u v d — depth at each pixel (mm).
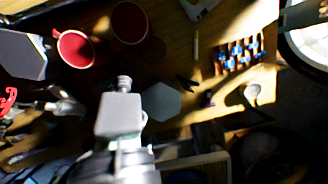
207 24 295
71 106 312
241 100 376
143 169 70
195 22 293
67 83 344
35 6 253
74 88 350
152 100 278
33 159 452
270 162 792
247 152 731
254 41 296
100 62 258
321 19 255
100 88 299
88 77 339
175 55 321
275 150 672
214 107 383
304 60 411
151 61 326
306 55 405
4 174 478
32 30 293
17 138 378
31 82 334
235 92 365
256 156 696
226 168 357
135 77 342
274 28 302
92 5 276
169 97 276
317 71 384
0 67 324
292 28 313
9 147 428
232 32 303
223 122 1247
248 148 735
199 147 813
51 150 437
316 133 1553
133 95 91
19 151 436
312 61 392
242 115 1220
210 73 342
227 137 913
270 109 1404
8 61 239
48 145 388
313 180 1915
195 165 351
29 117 384
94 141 358
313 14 265
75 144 429
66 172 71
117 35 214
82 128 404
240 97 372
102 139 71
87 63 232
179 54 321
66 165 1680
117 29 212
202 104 373
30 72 248
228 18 291
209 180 376
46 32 295
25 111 375
